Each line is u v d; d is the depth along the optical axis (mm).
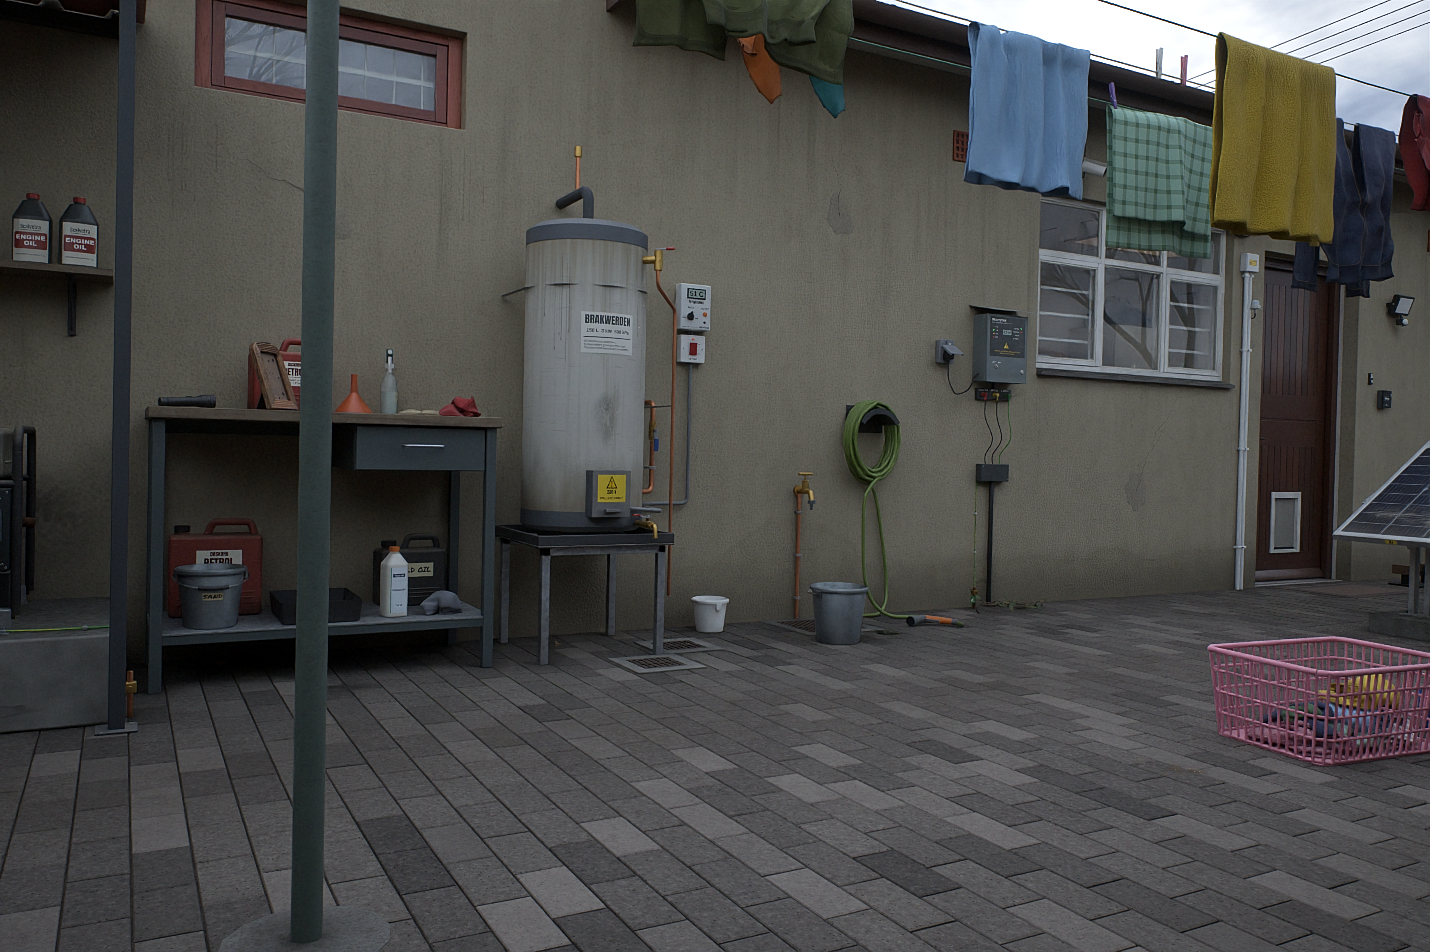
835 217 5098
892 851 2144
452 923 1779
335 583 4046
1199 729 3164
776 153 4935
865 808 2396
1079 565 5937
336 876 1958
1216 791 2576
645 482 4655
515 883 1944
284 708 3159
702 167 4753
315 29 1664
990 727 3130
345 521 4058
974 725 3150
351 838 2147
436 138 4189
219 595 3402
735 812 2350
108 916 1774
